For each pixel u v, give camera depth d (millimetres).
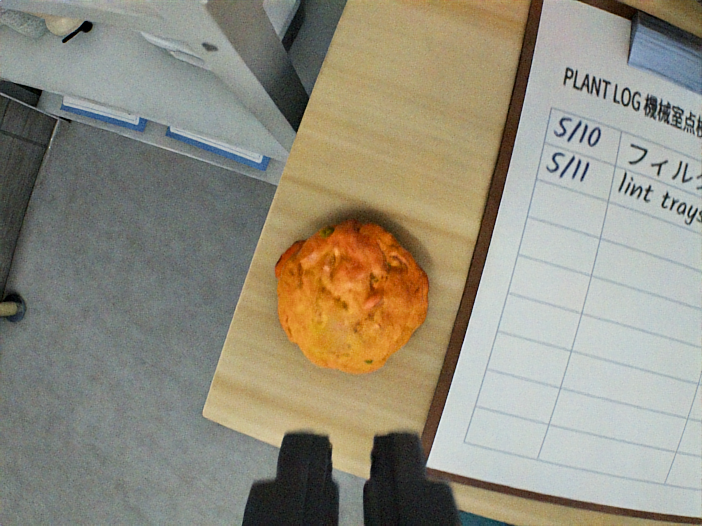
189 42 278
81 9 274
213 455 1193
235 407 327
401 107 321
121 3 264
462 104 318
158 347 1207
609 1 308
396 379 319
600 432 305
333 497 101
